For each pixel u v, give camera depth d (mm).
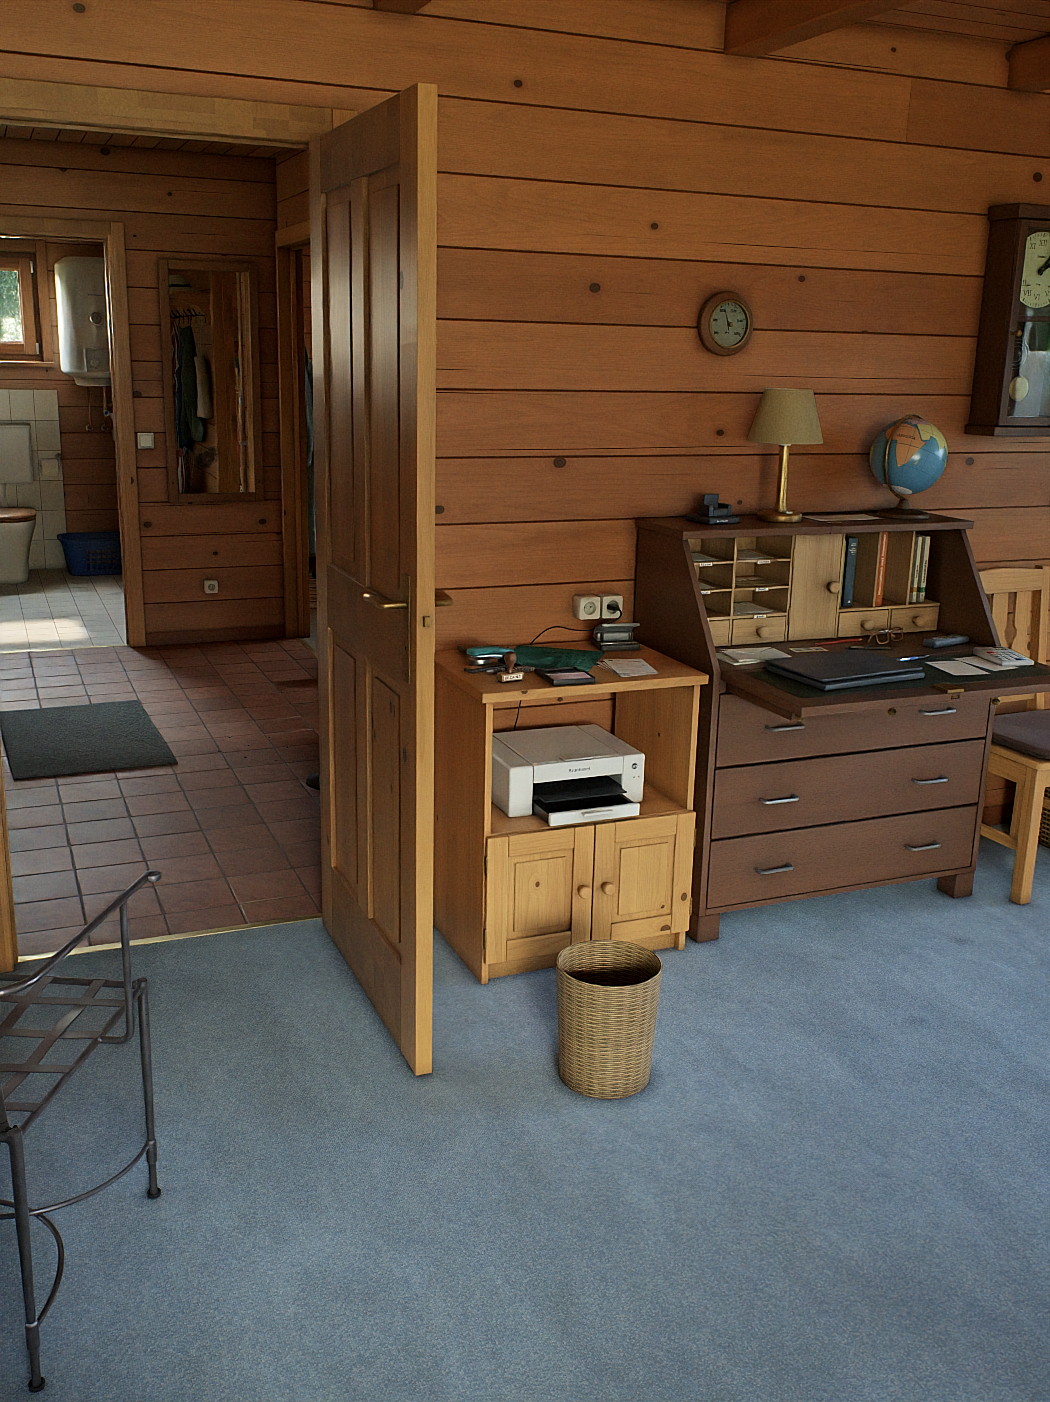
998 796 4452
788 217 3604
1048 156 3887
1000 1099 2813
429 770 2662
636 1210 2420
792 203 3598
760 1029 3079
